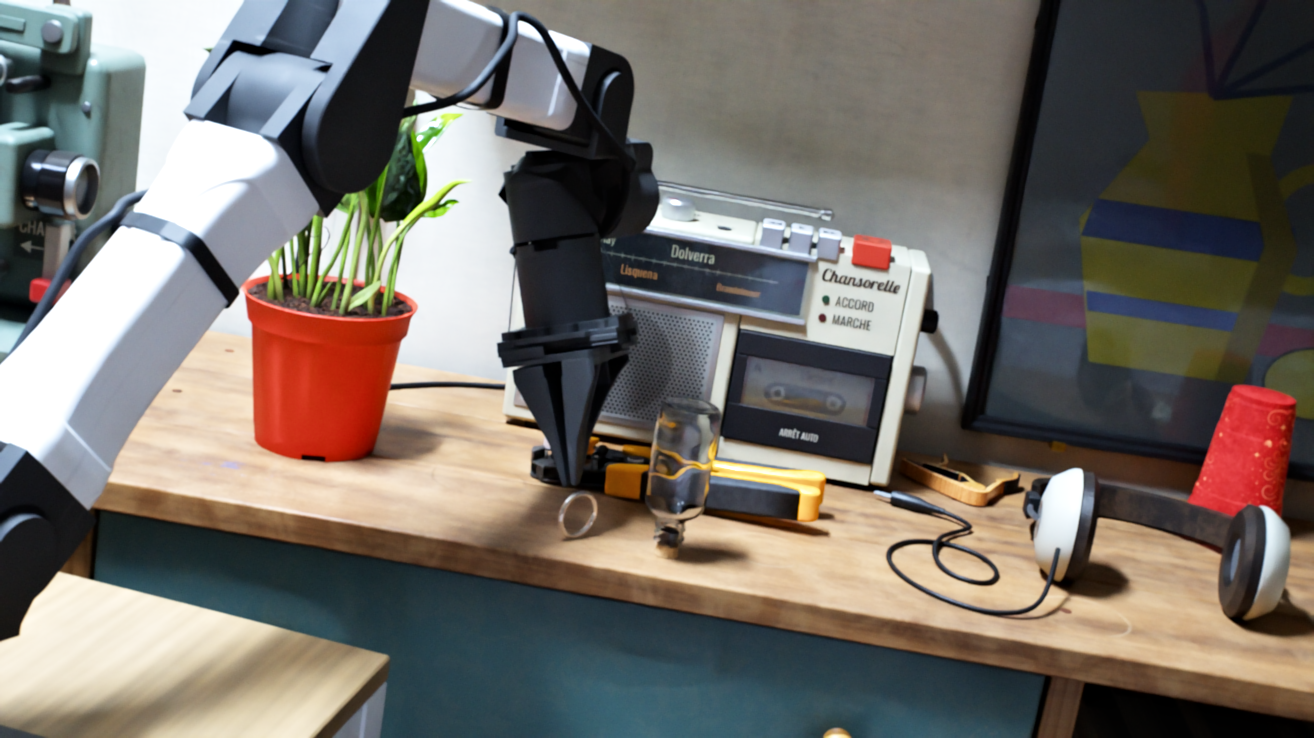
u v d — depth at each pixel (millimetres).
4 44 1191
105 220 842
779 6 1351
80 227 1213
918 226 1386
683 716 1096
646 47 1365
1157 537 1297
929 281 1249
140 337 810
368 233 1184
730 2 1352
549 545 1078
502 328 1427
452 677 1099
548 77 1033
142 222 830
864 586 1098
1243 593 1117
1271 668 1074
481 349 1433
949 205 1380
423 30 916
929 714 1085
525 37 1009
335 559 1085
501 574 1065
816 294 1257
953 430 1424
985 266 1390
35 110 1195
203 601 1097
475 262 1415
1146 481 1425
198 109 868
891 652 1076
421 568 1083
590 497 1094
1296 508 1422
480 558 1063
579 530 1112
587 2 1359
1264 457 1313
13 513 760
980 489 1298
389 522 1072
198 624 982
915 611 1070
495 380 1420
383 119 886
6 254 1222
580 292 1099
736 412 1282
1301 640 1131
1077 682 1076
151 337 816
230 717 883
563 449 1087
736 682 1088
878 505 1263
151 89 1398
